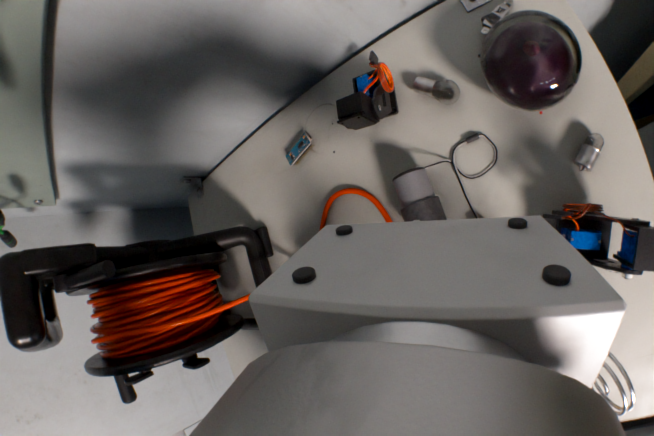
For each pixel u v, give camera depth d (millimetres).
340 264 68
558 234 60
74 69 152
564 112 164
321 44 255
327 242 85
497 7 172
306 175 326
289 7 194
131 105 233
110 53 160
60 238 378
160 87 230
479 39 195
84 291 221
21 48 94
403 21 244
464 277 52
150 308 239
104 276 175
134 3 130
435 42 219
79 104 190
